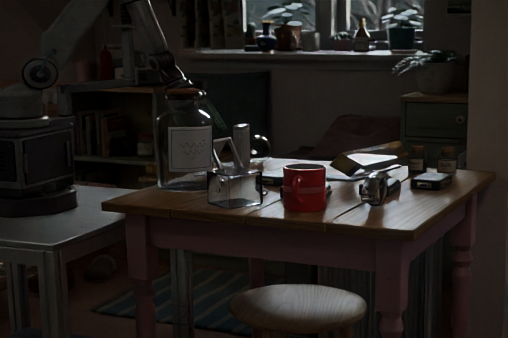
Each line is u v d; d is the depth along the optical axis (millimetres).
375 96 3846
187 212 1785
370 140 3613
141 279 1908
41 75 2033
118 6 4346
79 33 2059
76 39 2060
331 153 3643
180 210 1792
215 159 2091
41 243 1796
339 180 2068
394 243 1646
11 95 2035
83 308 3321
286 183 1755
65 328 1841
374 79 3833
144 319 1931
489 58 2121
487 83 2134
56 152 2101
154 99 3957
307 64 3941
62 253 1812
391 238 1611
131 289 3500
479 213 2204
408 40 3805
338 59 3778
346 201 1841
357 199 1859
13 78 4639
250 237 1790
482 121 2157
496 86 2126
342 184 2021
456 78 3674
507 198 2166
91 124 4238
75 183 3909
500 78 2118
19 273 2504
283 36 4045
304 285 2166
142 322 1933
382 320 1698
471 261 2160
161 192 1960
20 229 1915
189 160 1945
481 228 2209
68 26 2050
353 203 1821
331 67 3893
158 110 3980
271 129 4102
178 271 2287
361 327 2528
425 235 1832
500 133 2143
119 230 1995
